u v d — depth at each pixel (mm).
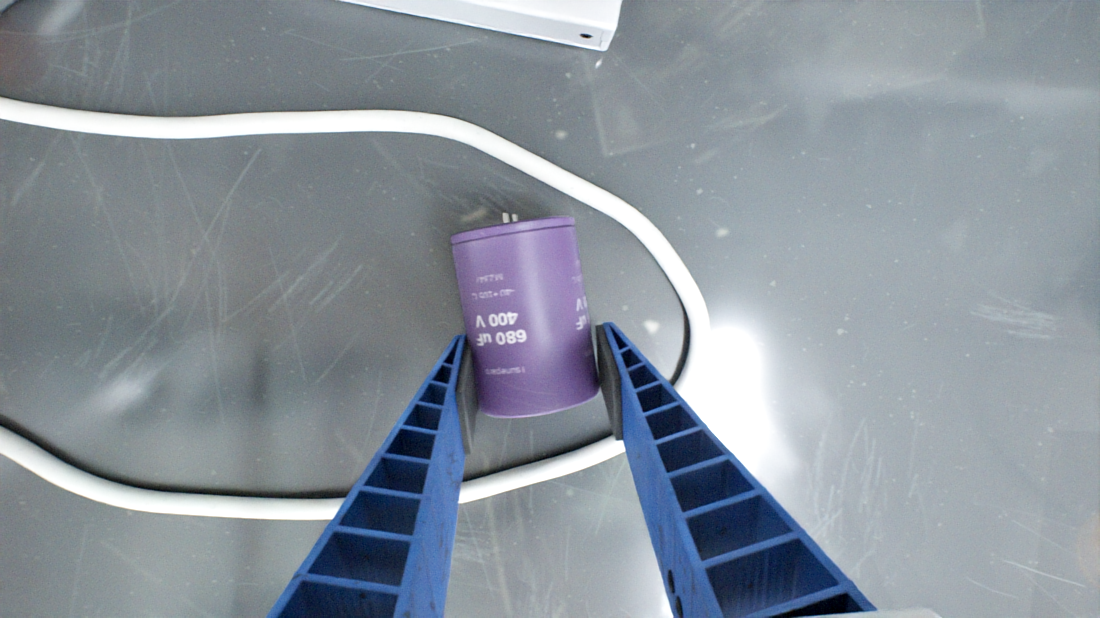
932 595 193
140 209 176
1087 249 186
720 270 183
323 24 174
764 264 183
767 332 185
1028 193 184
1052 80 182
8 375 178
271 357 180
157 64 173
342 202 178
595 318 183
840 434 188
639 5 176
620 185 180
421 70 176
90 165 175
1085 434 191
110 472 181
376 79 175
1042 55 181
